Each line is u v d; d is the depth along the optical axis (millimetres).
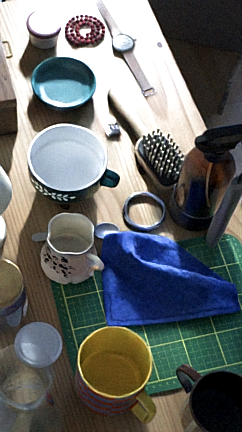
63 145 1158
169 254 1114
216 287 1077
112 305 1073
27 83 1259
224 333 1066
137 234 1105
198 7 1952
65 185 1164
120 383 1018
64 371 1032
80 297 1082
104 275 1095
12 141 1204
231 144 981
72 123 1225
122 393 1012
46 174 1168
